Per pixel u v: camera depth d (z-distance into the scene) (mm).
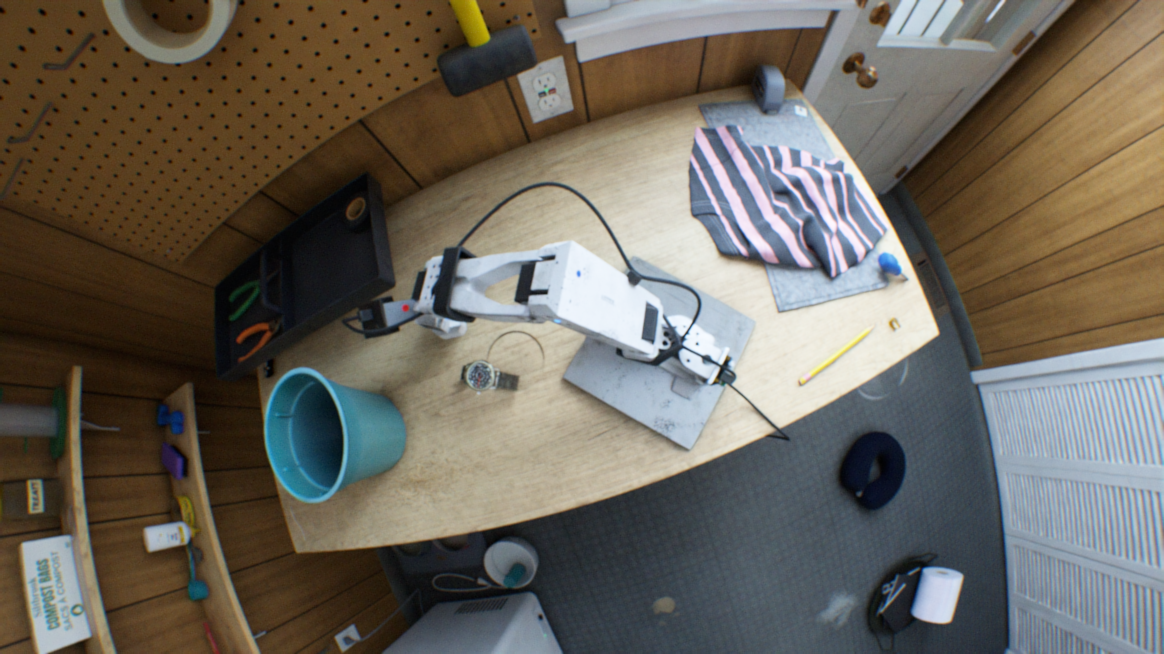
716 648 1059
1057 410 642
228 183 333
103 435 368
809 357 445
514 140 552
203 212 343
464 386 496
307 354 544
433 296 310
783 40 448
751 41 447
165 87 173
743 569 1134
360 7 235
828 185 458
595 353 472
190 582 422
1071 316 551
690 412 441
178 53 139
